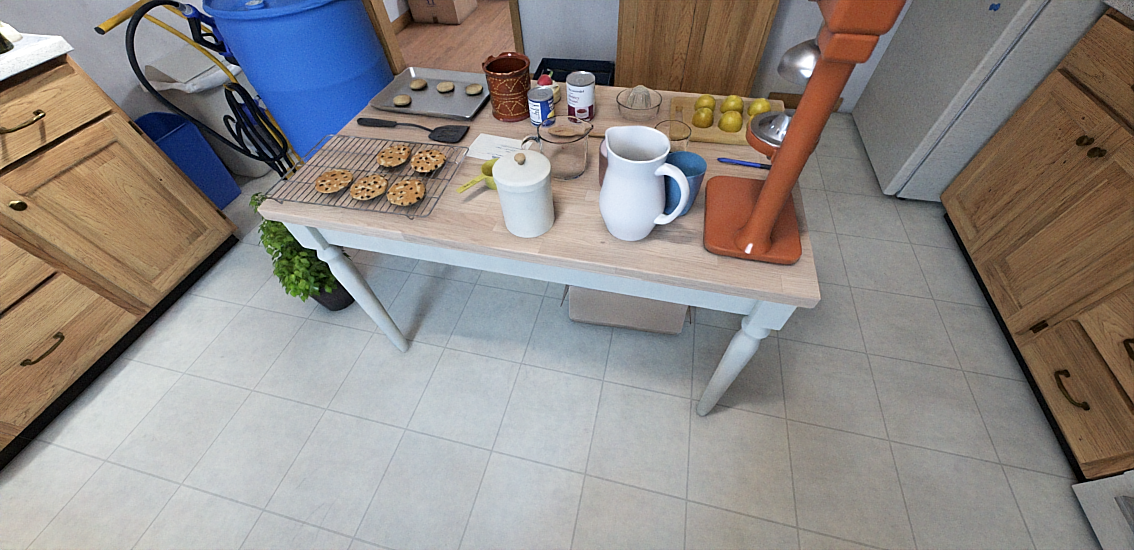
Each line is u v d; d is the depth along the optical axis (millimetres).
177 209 1542
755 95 2476
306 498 1187
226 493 1202
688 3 1805
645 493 1167
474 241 810
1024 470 1174
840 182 2021
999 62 1412
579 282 892
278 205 901
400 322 1570
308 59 1406
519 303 1610
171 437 1313
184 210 1569
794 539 1086
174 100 1838
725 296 811
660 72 2068
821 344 1453
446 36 3377
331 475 1225
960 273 1636
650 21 1897
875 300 1566
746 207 817
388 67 1709
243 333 1561
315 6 1333
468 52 3158
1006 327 1449
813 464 1202
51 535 1147
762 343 1463
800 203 851
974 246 1526
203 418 1350
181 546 1120
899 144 1823
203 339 1549
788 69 577
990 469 1179
